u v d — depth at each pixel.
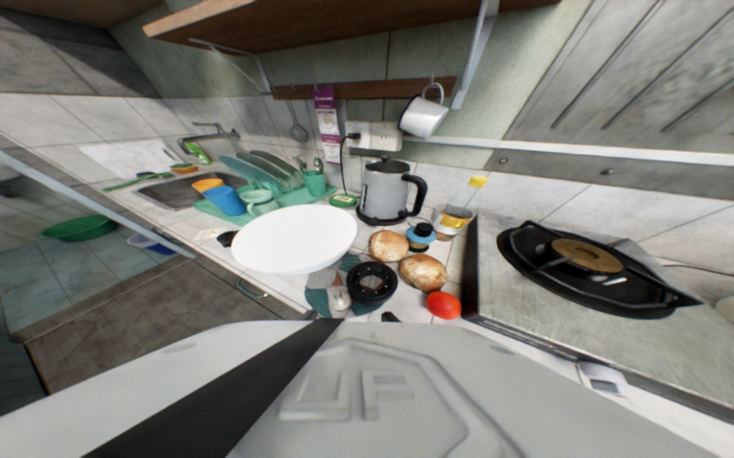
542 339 0.206
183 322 0.890
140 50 0.660
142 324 0.881
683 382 0.165
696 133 0.263
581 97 0.285
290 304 0.302
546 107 0.310
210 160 1.092
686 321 0.213
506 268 0.283
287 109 0.554
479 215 0.424
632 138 0.294
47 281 1.092
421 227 0.366
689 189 0.308
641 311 0.221
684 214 0.332
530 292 0.246
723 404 0.154
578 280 0.263
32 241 1.394
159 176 0.852
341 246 0.336
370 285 0.333
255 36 0.357
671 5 0.206
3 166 1.058
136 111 0.781
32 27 0.554
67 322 0.886
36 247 1.353
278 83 0.510
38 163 0.655
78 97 0.659
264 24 0.306
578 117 0.302
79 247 1.357
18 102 0.579
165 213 0.556
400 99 0.404
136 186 0.743
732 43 0.207
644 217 0.362
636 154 0.303
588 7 0.230
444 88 0.345
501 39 0.280
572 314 0.220
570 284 0.256
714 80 0.227
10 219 1.283
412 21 0.290
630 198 0.349
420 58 0.338
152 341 0.817
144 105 0.793
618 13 0.222
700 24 0.207
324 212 0.447
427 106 0.335
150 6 0.498
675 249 0.380
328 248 0.330
